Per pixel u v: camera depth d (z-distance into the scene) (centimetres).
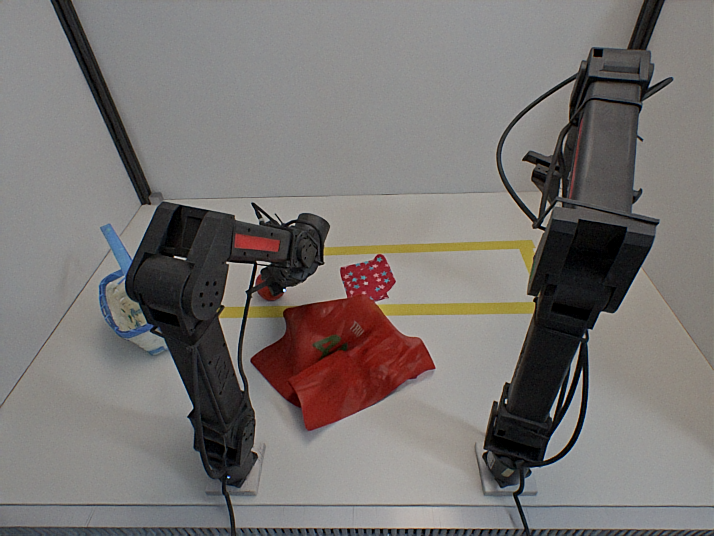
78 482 69.5
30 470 71.3
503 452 61.9
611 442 71.4
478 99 110.4
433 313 93.8
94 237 108.0
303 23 99.4
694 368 81.3
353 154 121.1
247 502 66.4
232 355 87.3
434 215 120.9
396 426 74.8
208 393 50.6
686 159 87.2
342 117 114.1
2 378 80.9
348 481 68.2
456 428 74.1
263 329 92.1
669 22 91.5
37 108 90.4
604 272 42.8
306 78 107.5
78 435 75.6
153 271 44.9
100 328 93.9
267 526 64.1
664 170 93.9
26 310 86.7
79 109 103.3
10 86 83.7
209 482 67.3
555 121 114.0
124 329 83.5
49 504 67.4
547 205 122.7
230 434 59.8
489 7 96.7
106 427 76.5
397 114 113.3
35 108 89.8
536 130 115.7
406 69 105.8
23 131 86.7
